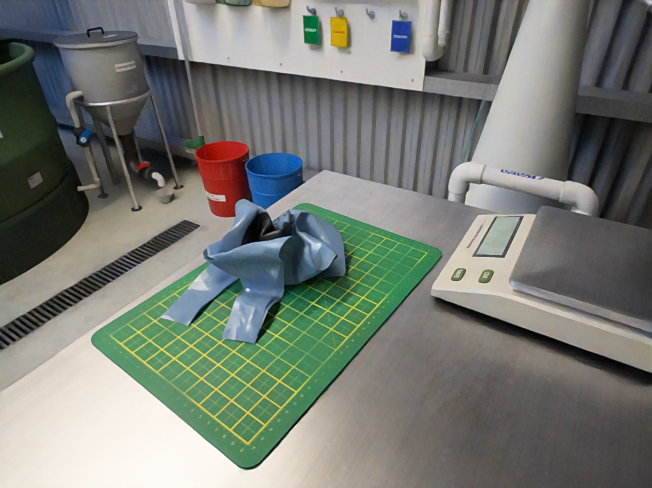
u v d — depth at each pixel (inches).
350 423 17.81
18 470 16.38
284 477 16.01
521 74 48.82
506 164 52.82
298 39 81.79
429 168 87.41
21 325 73.05
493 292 21.52
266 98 100.99
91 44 85.89
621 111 60.62
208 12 89.90
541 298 20.85
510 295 21.13
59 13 126.77
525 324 21.34
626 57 62.00
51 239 89.66
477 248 25.52
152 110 126.33
